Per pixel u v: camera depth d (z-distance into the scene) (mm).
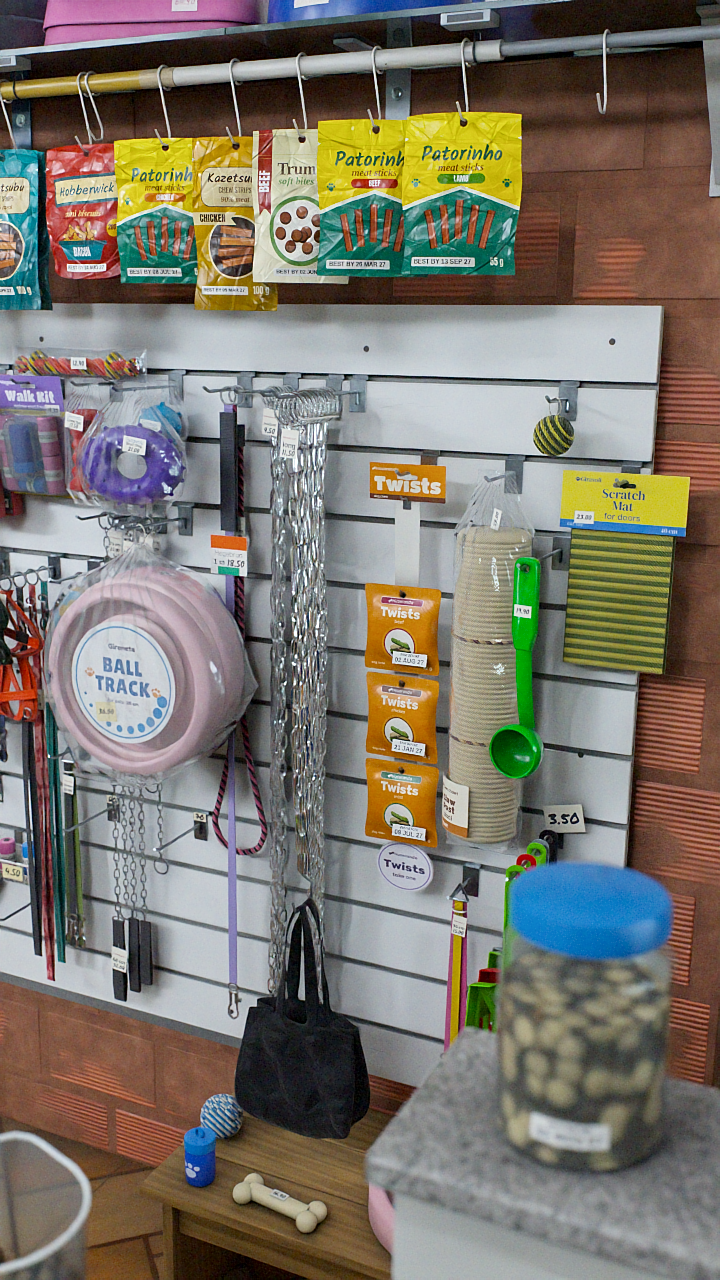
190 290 1941
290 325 1835
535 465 1721
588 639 1701
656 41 1396
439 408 1764
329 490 1862
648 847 1807
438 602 1735
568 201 1675
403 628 1752
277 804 1933
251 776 1988
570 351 1670
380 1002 2005
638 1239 557
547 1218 573
